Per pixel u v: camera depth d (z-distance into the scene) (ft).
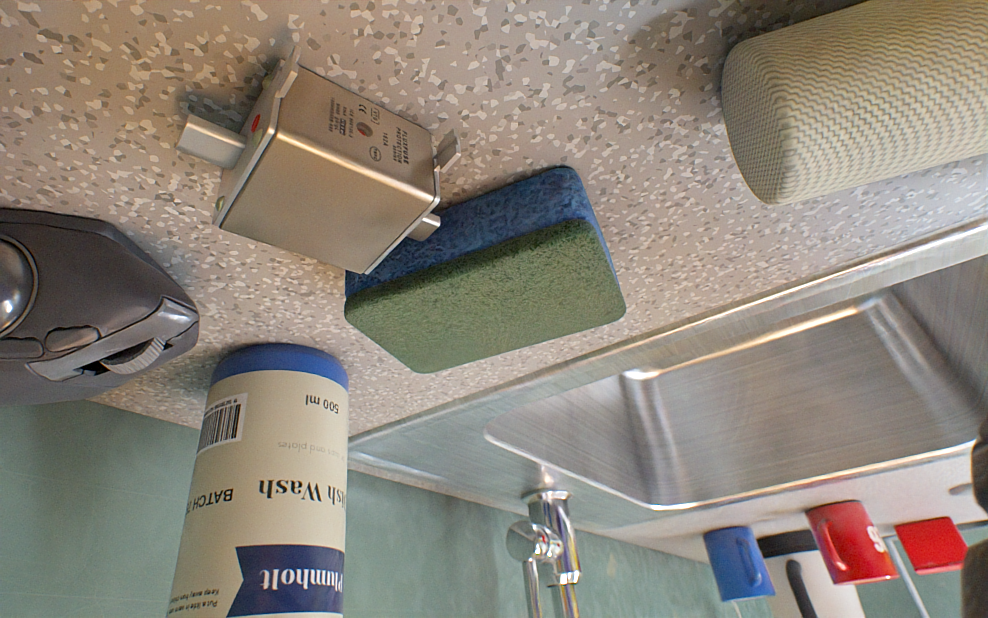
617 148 0.620
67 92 0.502
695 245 0.787
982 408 1.809
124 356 0.628
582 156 0.626
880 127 0.425
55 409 0.964
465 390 1.129
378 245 0.567
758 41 0.462
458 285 0.625
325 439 0.848
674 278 0.854
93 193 0.604
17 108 0.511
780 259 0.837
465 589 1.698
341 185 0.493
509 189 0.640
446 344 0.736
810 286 0.887
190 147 0.497
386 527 1.521
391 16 0.472
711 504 2.294
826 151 0.436
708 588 3.953
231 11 0.456
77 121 0.528
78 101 0.510
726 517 2.626
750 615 4.703
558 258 0.600
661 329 0.981
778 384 2.285
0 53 0.467
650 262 0.812
